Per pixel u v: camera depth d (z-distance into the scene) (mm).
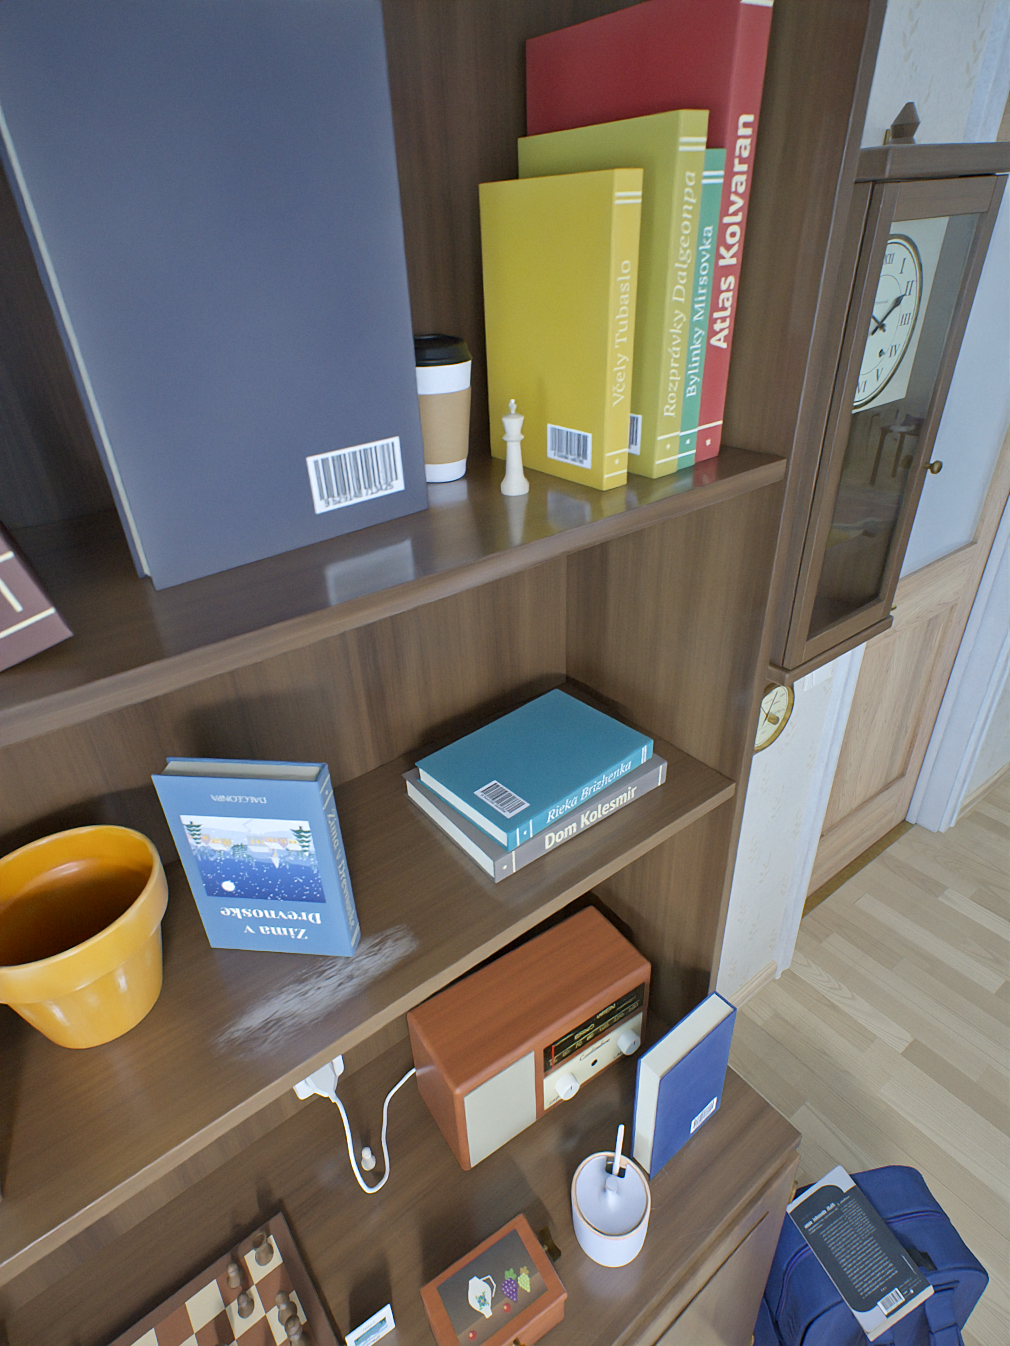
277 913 640
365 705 842
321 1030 601
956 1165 1664
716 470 633
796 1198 1234
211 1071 577
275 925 649
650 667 889
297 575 477
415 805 826
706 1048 905
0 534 360
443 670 893
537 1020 946
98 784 692
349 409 506
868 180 834
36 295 530
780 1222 1080
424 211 669
